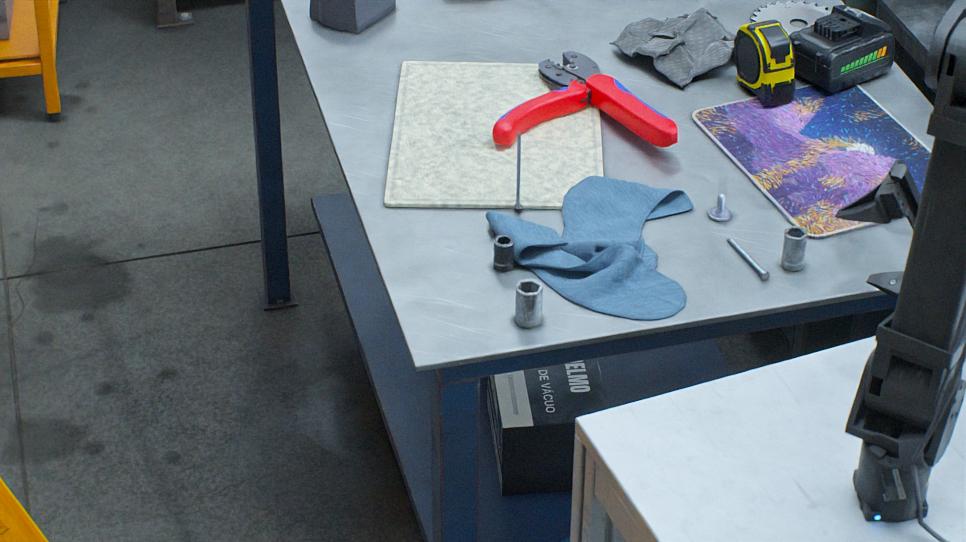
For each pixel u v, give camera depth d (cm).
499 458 263.9
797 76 219.8
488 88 216.4
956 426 165.2
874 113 212.4
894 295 181.9
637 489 158.9
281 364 316.8
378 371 286.1
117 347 320.4
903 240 192.6
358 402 308.8
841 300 185.1
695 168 203.5
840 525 155.1
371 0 228.0
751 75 214.4
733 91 216.9
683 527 155.1
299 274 337.7
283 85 391.8
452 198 197.9
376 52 224.1
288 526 284.9
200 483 292.6
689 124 210.9
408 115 211.5
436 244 191.9
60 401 308.6
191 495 290.4
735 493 158.4
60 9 420.1
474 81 217.6
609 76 213.4
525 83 217.3
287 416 305.9
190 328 324.8
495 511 261.1
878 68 218.4
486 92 215.6
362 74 219.8
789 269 188.0
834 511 156.5
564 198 197.5
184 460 297.0
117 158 369.1
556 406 260.3
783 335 323.3
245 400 309.1
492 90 216.0
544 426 257.4
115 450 298.8
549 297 184.7
